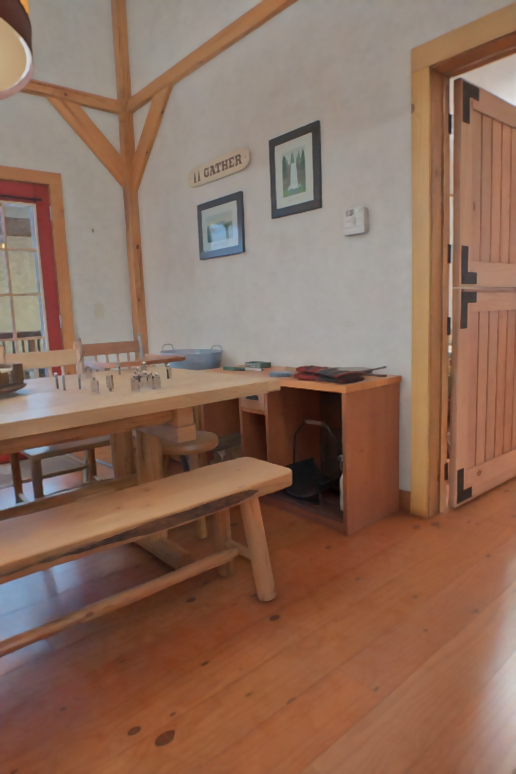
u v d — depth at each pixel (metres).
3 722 1.287
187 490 1.674
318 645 1.554
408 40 2.224
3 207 3.580
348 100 2.505
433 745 1.170
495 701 1.294
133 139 4.081
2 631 1.680
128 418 1.749
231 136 3.197
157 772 1.130
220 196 3.356
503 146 2.548
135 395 1.763
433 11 2.121
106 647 1.582
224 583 1.942
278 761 1.148
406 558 2.076
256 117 3.007
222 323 3.516
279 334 3.100
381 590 1.847
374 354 2.589
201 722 1.271
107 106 3.960
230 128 3.194
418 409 2.414
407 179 2.322
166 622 1.705
